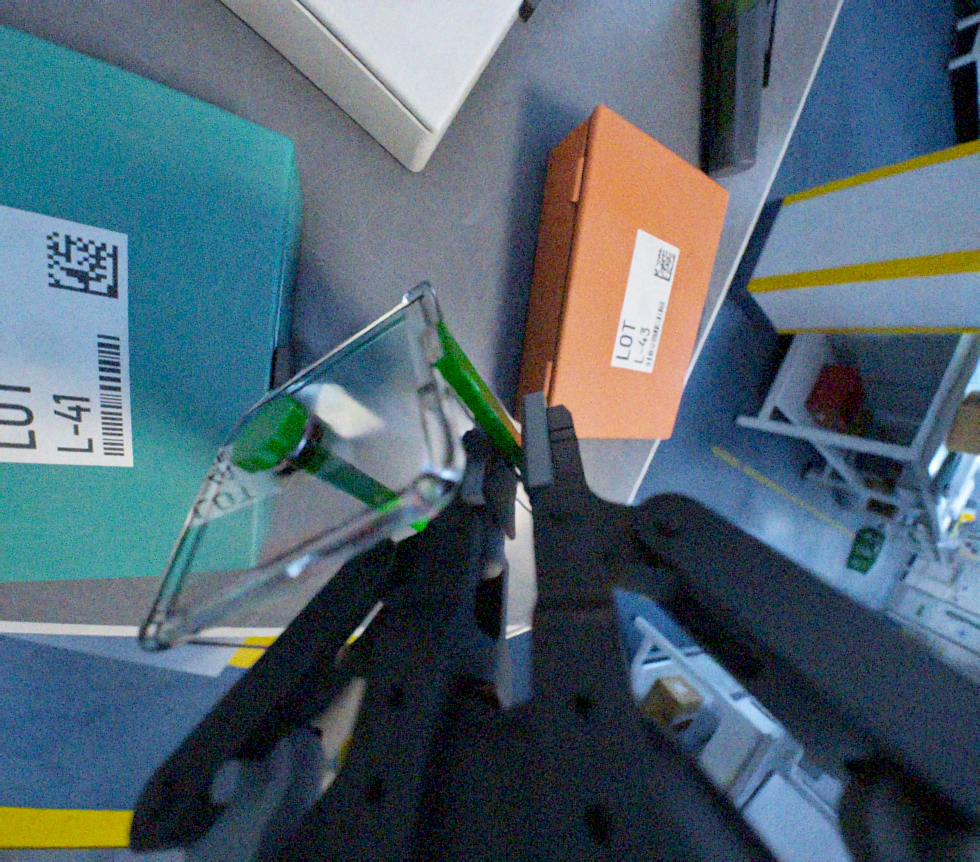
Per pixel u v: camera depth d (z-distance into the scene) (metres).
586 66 0.204
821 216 1.331
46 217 0.095
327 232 0.170
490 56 0.164
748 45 0.217
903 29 1.762
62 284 0.101
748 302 1.633
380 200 0.176
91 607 0.167
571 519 0.056
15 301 0.097
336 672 0.059
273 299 0.129
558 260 0.199
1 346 0.098
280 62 0.142
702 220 0.221
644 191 0.193
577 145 0.181
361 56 0.121
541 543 0.055
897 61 1.814
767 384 2.065
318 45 0.125
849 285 1.241
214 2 0.127
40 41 0.084
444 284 0.204
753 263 1.536
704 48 0.239
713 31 0.238
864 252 1.172
